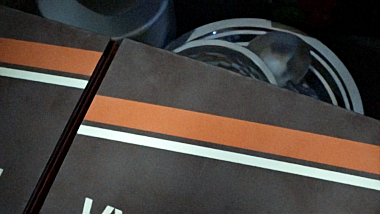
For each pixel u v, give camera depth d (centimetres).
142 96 42.4
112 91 42.6
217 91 42.1
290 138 40.9
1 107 43.1
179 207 40.1
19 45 44.4
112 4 77.6
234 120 41.5
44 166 41.6
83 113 43.8
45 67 43.8
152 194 40.4
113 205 40.4
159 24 86.6
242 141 41.0
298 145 40.7
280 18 92.1
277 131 41.1
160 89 42.4
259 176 40.3
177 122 41.7
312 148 40.6
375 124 40.8
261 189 40.0
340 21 91.2
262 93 41.9
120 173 41.0
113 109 42.2
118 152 41.4
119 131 41.8
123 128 41.8
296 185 40.0
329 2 87.8
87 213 40.4
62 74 43.5
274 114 41.4
